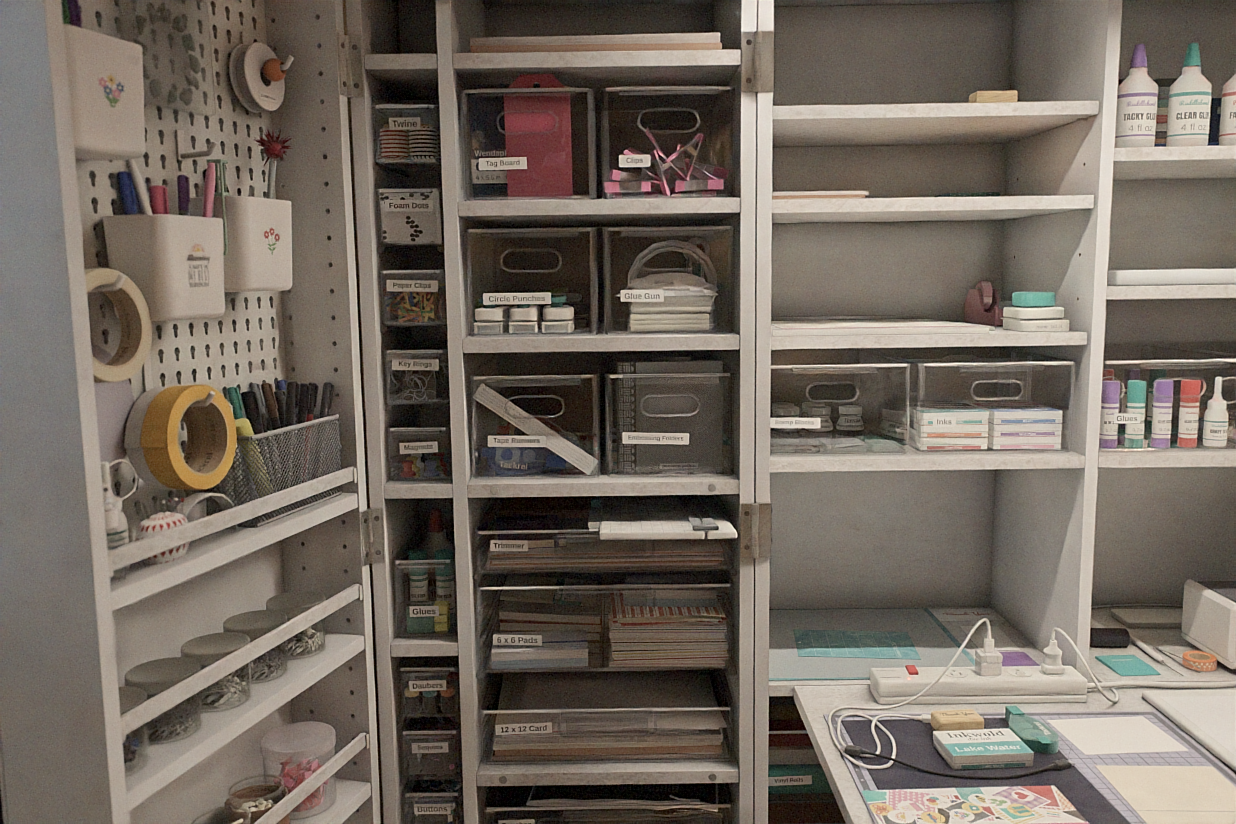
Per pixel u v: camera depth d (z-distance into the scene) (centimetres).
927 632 177.3
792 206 147.6
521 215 128.5
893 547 189.9
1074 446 155.4
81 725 91.3
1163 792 122.8
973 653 168.1
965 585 190.8
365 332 130.1
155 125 108.0
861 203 147.6
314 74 124.7
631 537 125.6
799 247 182.6
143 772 97.4
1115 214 181.9
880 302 183.9
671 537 125.6
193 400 105.1
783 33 177.7
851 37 177.8
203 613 120.2
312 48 124.4
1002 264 183.0
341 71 124.1
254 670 118.3
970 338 150.2
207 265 105.2
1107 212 147.0
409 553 141.3
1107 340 184.9
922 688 148.3
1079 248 152.9
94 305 100.6
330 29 123.4
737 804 140.8
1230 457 151.8
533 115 129.5
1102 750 133.5
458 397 131.4
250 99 120.8
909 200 147.5
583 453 135.3
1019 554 177.1
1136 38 178.0
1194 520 189.3
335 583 133.4
